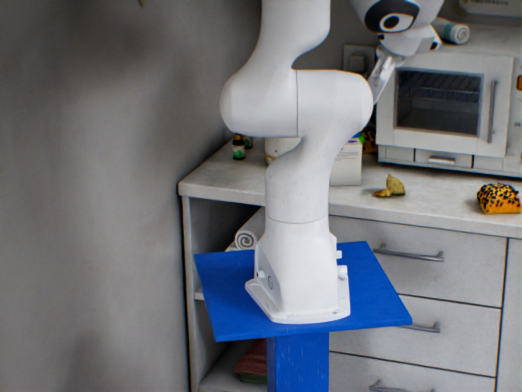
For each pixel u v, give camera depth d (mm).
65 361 2272
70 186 2194
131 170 2431
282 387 2155
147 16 2402
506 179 2686
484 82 2568
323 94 1925
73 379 2314
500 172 2671
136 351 2580
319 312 2005
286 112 1927
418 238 2538
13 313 2062
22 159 2020
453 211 2510
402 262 2575
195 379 2885
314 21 1874
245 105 1924
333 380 2760
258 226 2734
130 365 2561
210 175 2699
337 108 1929
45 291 2159
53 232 2157
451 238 2514
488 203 2486
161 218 2609
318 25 1882
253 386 2888
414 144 2679
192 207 2703
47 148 2095
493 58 2540
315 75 1941
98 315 2379
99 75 2242
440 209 2520
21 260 2063
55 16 2057
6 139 1963
